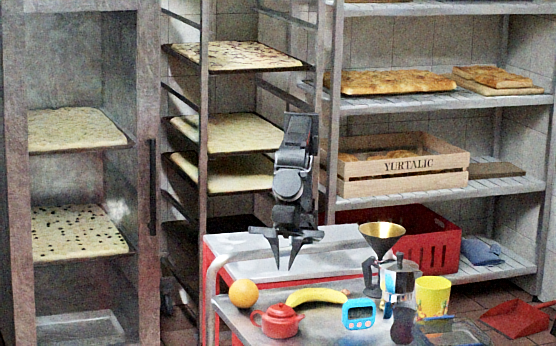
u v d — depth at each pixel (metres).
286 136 2.549
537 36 4.700
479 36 4.886
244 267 2.817
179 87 4.426
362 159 4.776
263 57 4.024
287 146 2.474
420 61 4.808
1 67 3.424
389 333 2.437
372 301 2.446
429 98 4.381
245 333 2.416
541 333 4.487
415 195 4.427
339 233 3.101
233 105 4.535
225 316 2.483
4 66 3.394
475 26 4.865
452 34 4.831
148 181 3.681
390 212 4.905
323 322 2.488
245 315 2.514
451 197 4.496
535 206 4.821
